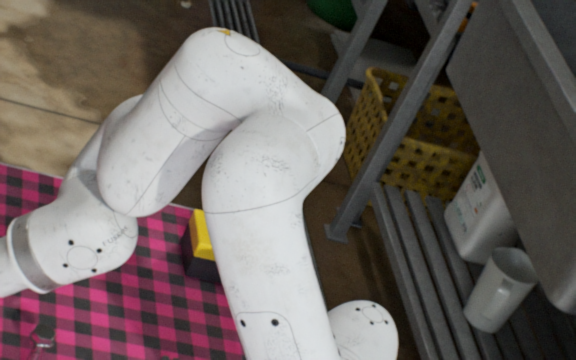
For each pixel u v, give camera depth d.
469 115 3.103
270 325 1.101
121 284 1.625
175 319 1.613
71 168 1.335
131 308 1.597
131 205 1.234
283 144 1.097
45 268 1.292
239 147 1.082
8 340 1.475
